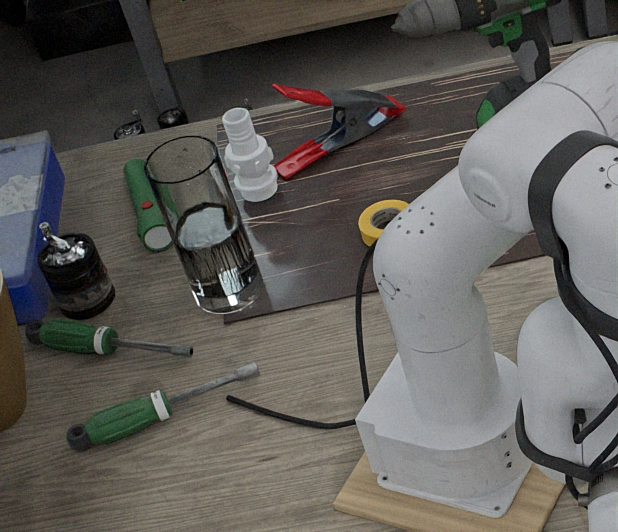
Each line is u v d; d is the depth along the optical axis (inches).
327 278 60.27
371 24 129.95
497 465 50.28
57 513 53.61
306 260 61.17
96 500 53.82
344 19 118.66
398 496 51.87
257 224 63.13
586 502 43.11
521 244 60.30
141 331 59.66
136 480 54.25
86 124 124.93
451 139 65.54
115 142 68.75
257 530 52.02
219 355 58.18
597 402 40.53
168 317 60.03
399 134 66.23
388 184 63.91
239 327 59.13
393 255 44.18
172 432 55.68
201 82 127.02
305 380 56.71
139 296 61.12
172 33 120.05
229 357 58.04
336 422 55.06
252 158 62.23
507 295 58.59
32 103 128.25
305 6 120.30
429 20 57.87
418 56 125.69
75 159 68.24
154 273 61.99
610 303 37.56
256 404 56.15
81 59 132.09
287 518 52.24
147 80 128.31
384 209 61.71
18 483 54.83
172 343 58.97
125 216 64.85
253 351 58.11
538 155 36.74
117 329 59.92
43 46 131.49
